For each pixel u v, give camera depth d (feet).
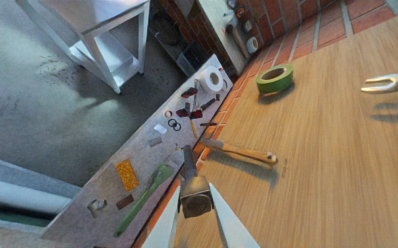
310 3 2.133
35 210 2.027
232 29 2.251
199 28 3.715
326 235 0.433
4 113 2.223
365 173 0.469
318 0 2.066
